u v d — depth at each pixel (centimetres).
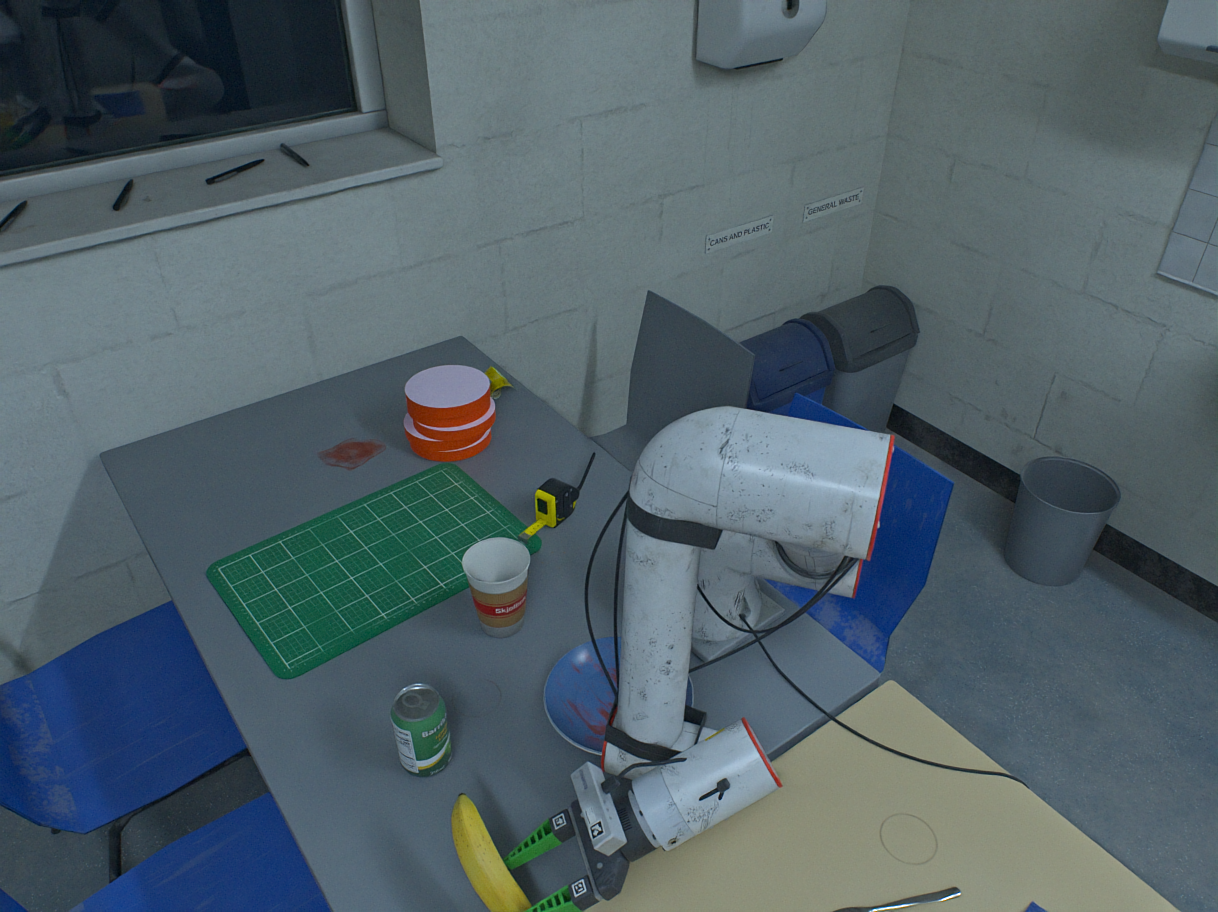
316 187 173.3
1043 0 220.1
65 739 157.7
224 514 158.4
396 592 143.4
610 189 218.2
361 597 142.5
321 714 125.5
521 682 130.1
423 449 169.8
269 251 176.9
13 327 157.0
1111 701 220.0
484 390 168.3
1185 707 218.7
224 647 134.8
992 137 242.7
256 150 187.0
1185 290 217.5
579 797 95.9
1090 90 218.8
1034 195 239.1
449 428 166.5
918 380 291.5
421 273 198.8
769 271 266.4
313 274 184.4
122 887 135.7
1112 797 199.5
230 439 175.8
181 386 179.3
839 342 264.5
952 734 123.6
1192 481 232.4
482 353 201.9
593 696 127.5
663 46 207.9
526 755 120.6
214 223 168.4
